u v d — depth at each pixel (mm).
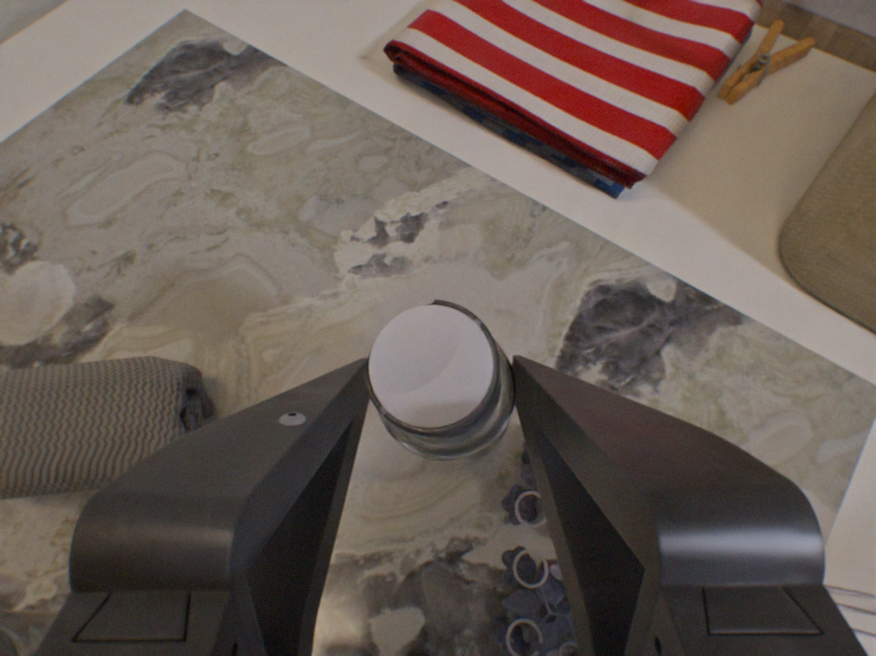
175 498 73
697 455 82
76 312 287
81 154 331
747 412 266
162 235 307
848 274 268
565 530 109
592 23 346
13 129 340
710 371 274
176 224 310
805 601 67
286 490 87
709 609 67
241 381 271
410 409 112
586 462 93
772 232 310
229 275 296
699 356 278
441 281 295
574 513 111
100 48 371
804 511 70
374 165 328
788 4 1572
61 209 314
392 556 238
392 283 295
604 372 274
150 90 353
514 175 327
